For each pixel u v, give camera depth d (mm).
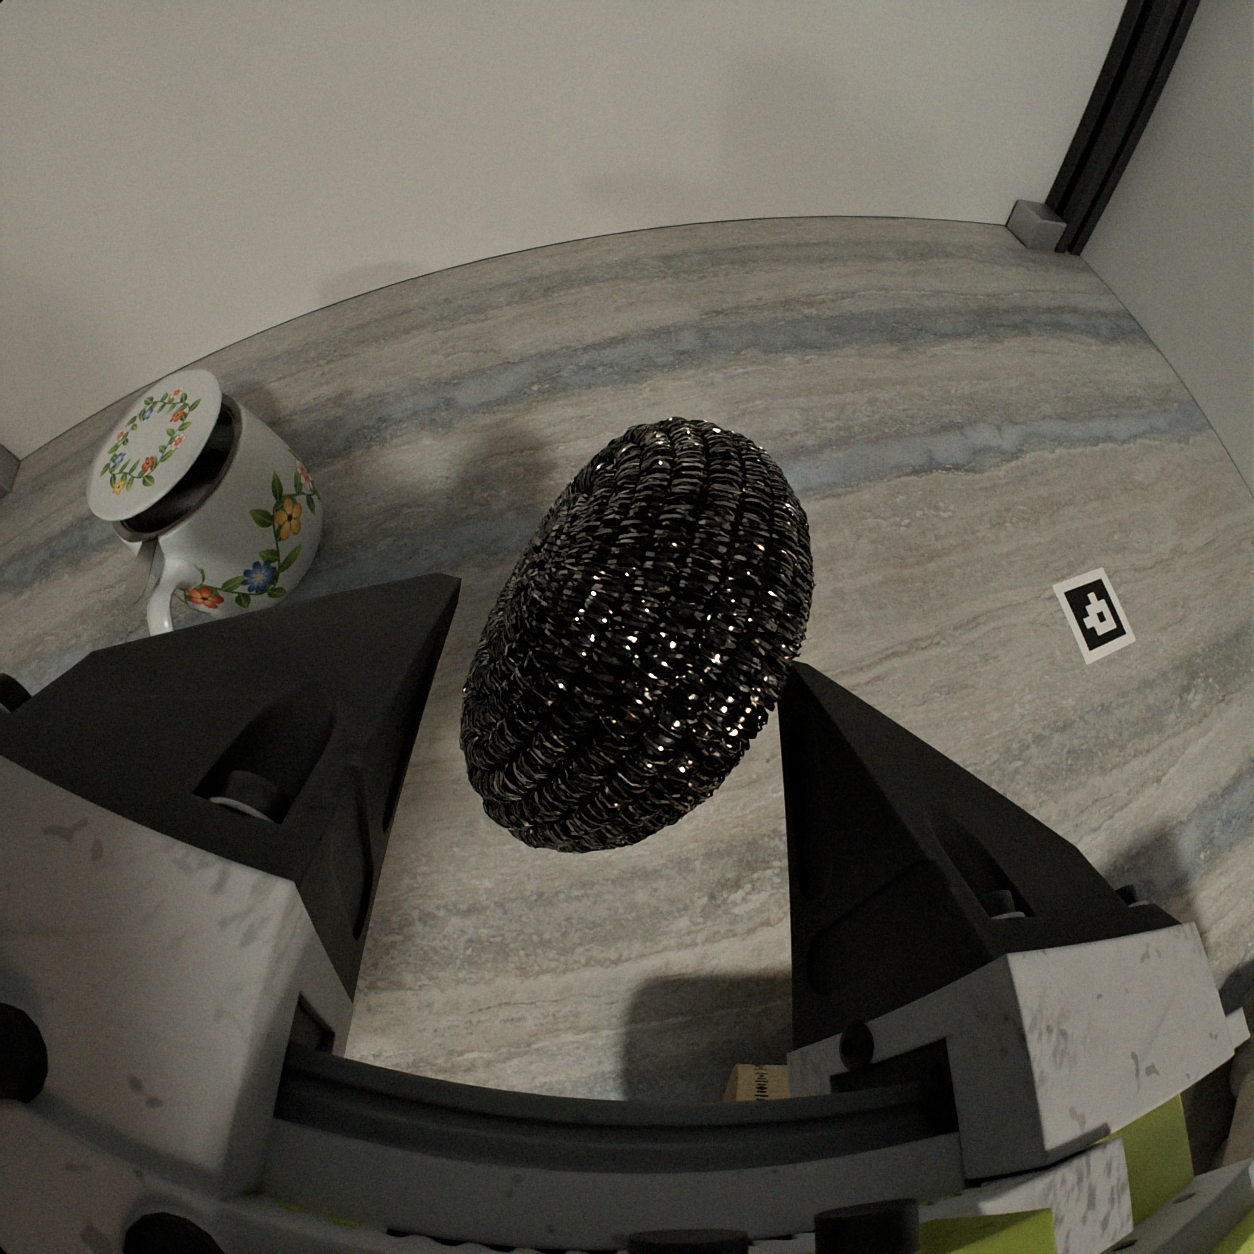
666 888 238
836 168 362
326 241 329
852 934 64
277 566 253
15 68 99
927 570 288
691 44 257
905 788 69
